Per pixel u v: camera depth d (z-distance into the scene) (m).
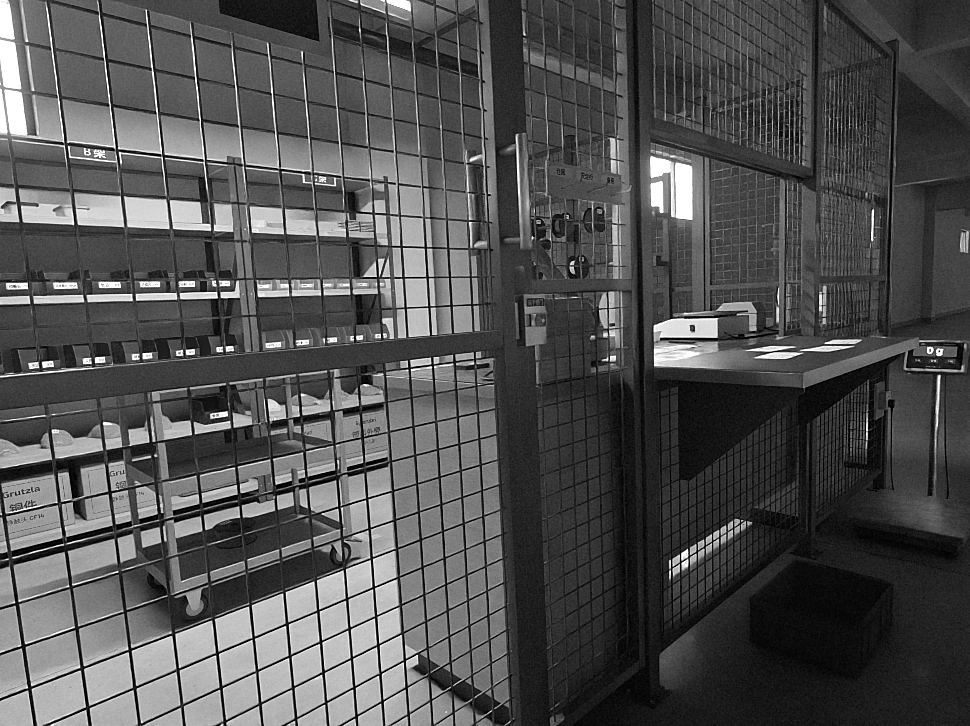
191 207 3.636
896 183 13.285
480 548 1.537
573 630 1.537
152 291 3.135
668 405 1.804
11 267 3.064
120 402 2.383
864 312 3.095
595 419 1.555
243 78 3.807
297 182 3.940
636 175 1.496
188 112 3.597
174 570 2.122
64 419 3.252
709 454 1.646
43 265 3.154
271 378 2.331
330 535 2.544
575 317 1.430
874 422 3.120
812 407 2.283
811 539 2.484
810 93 2.262
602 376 1.515
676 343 2.329
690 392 1.664
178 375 0.759
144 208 3.463
